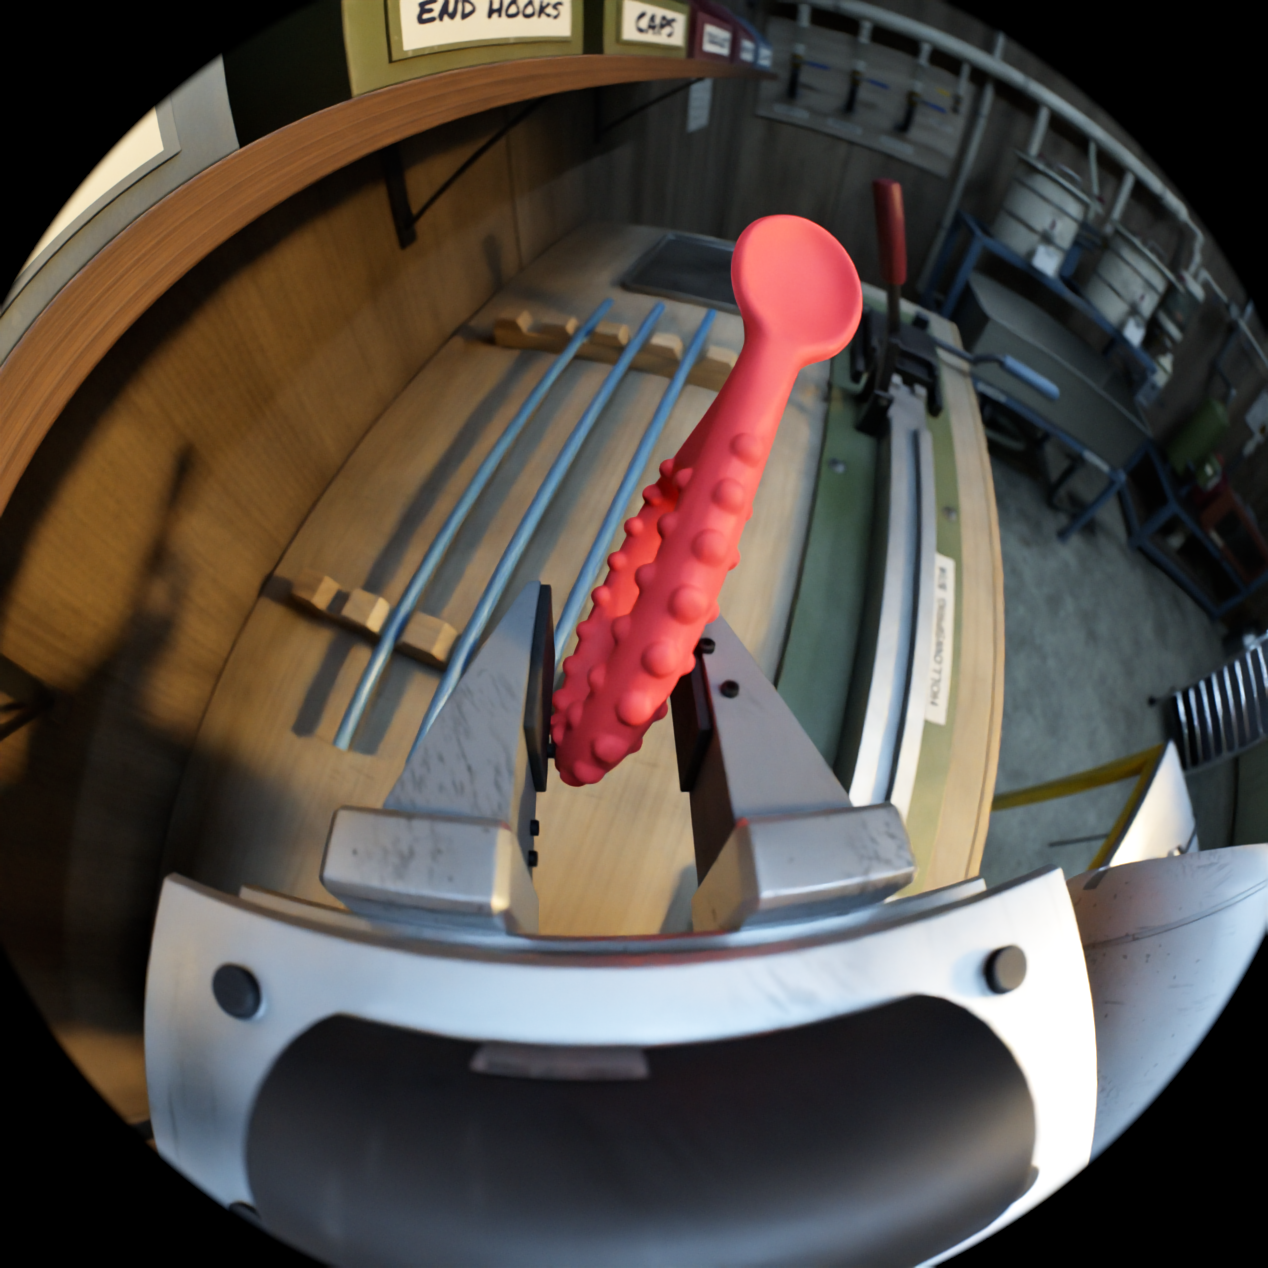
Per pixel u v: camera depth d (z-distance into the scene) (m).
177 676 0.283
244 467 0.301
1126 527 1.636
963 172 0.978
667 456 0.420
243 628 0.349
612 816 0.307
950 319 1.280
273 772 0.304
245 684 0.329
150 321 0.153
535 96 0.099
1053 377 1.019
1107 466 1.127
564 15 0.075
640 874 0.293
